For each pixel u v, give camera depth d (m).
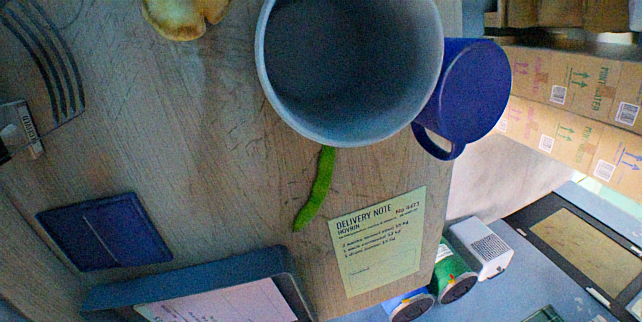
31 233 0.224
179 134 0.224
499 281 1.451
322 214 0.302
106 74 0.184
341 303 0.411
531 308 1.199
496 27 1.129
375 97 0.167
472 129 0.167
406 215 0.334
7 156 0.100
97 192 0.230
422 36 0.123
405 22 0.131
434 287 1.382
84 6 0.155
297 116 0.136
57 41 0.160
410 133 0.275
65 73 0.168
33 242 0.224
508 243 1.701
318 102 0.210
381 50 0.174
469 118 0.162
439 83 0.144
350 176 0.285
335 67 0.217
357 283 0.387
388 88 0.159
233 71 0.210
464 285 1.331
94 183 0.225
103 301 0.257
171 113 0.214
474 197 1.714
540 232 1.689
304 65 0.211
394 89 0.152
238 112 0.227
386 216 0.326
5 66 0.153
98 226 0.234
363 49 0.204
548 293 1.233
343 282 0.377
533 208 1.931
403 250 0.371
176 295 0.257
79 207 0.222
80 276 0.277
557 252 1.465
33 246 0.222
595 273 1.200
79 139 0.202
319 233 0.316
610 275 1.133
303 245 0.321
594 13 0.583
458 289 1.330
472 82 0.149
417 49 0.131
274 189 0.272
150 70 0.193
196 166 0.242
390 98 0.152
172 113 0.214
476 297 1.409
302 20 0.193
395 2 0.125
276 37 0.196
